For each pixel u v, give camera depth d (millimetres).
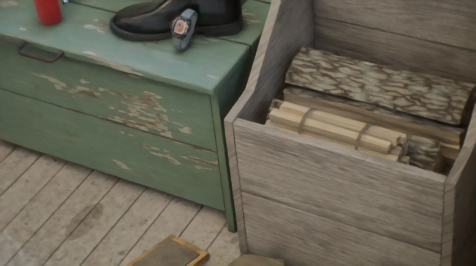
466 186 2052
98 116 2478
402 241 2143
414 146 2115
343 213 2177
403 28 2307
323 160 2109
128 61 2279
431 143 2105
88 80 2414
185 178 2456
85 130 2539
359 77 2243
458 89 2161
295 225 2279
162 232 2515
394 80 2215
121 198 2622
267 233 2346
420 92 2178
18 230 2569
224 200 2433
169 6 2292
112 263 2451
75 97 2478
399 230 2123
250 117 2251
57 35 2385
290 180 2197
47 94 2526
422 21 2270
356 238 2204
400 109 2184
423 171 2008
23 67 2508
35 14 2463
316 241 2277
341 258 2269
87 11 2452
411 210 2070
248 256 2309
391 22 2313
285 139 2127
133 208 2590
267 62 2257
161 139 2412
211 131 2305
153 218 2555
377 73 2240
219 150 2331
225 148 2324
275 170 2201
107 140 2519
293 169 2171
